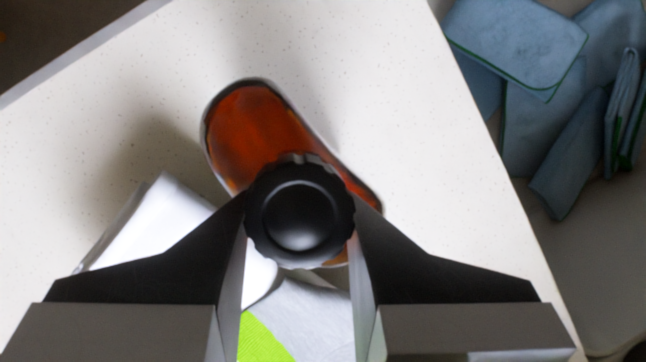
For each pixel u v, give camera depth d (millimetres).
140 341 73
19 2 1098
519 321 80
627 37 651
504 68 608
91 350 71
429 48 312
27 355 70
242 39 302
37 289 331
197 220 261
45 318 76
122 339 74
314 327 302
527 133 675
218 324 85
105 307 79
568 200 682
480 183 338
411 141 327
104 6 1118
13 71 1135
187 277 90
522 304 83
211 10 296
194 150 316
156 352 72
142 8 292
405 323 79
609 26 643
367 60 311
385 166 329
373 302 87
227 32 300
